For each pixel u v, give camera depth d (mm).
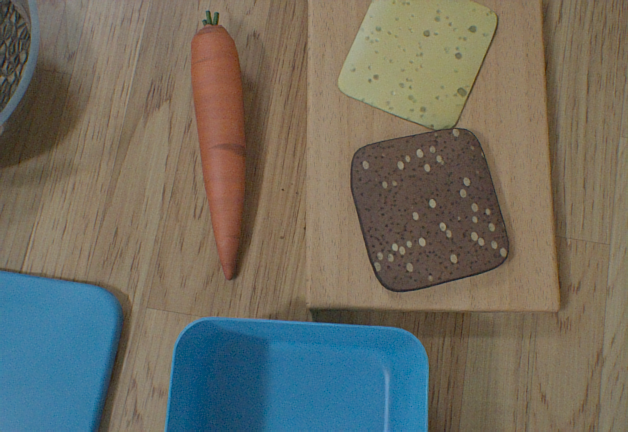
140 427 404
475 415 406
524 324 417
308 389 407
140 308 418
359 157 410
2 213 429
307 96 431
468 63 429
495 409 407
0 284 409
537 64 432
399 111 423
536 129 424
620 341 416
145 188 433
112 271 422
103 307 407
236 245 416
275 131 441
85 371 399
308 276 405
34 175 434
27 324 405
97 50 452
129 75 448
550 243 409
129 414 405
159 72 449
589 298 421
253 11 458
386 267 397
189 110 444
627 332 417
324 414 404
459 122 424
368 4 440
